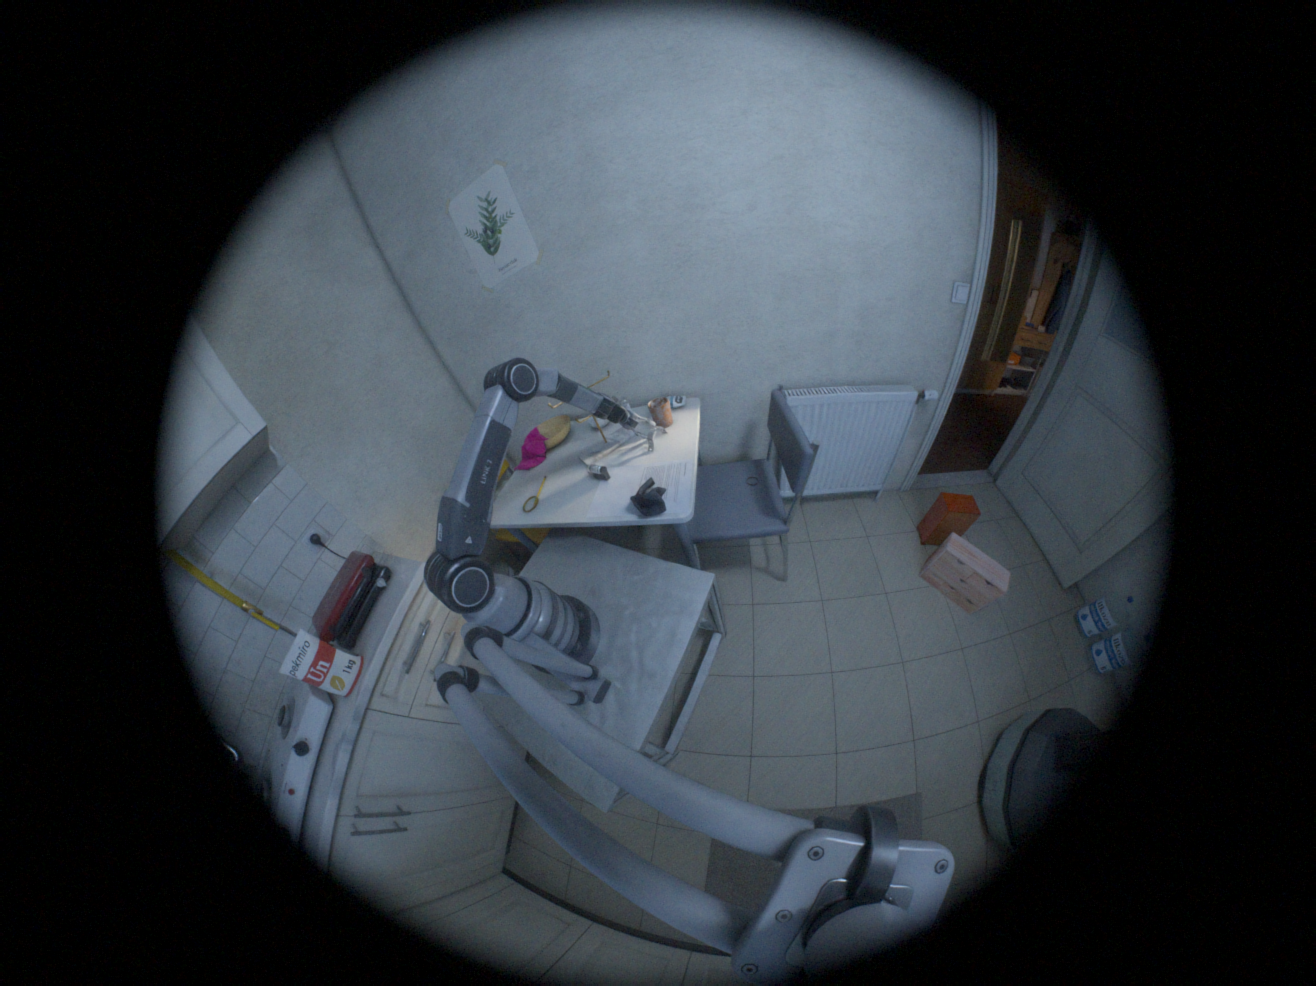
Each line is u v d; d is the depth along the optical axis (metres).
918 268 0.497
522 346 0.961
